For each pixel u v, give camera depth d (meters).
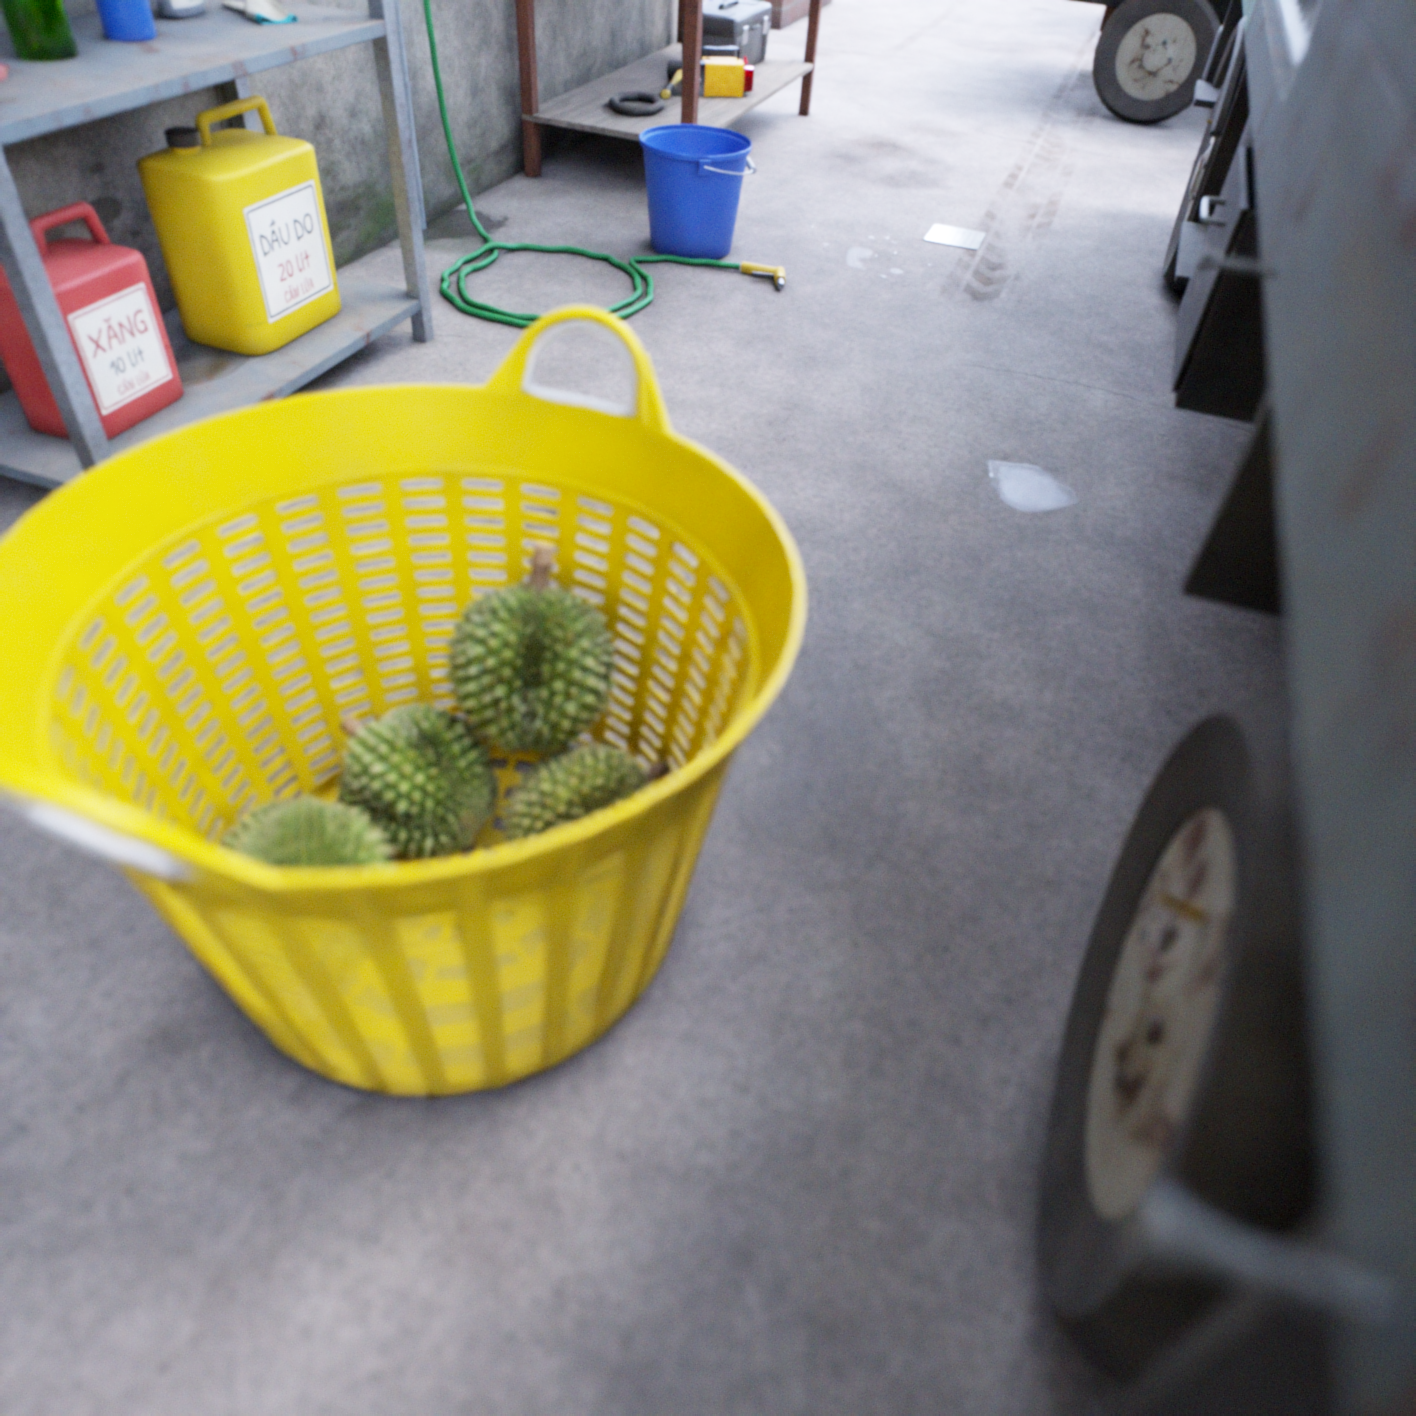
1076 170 3.757
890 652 1.649
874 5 6.033
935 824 1.387
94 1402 0.857
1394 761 0.355
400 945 0.799
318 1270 0.941
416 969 0.835
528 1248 0.966
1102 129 4.227
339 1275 0.939
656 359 2.378
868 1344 0.926
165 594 1.082
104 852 0.676
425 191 2.885
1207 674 1.661
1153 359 2.561
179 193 1.852
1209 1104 0.631
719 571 1.101
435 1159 1.021
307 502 1.855
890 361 2.453
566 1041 1.064
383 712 1.366
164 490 1.069
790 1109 1.082
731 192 2.744
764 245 2.975
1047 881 1.328
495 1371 0.892
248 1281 0.931
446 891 0.721
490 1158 1.025
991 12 6.118
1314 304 0.675
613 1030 1.135
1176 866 0.934
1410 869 0.321
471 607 1.202
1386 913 0.351
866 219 3.202
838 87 4.466
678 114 3.276
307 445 1.160
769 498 1.966
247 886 0.693
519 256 2.789
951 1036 1.157
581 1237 0.976
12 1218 0.956
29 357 1.668
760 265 2.780
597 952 0.946
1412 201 0.509
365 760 1.166
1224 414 1.658
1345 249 0.636
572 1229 0.981
